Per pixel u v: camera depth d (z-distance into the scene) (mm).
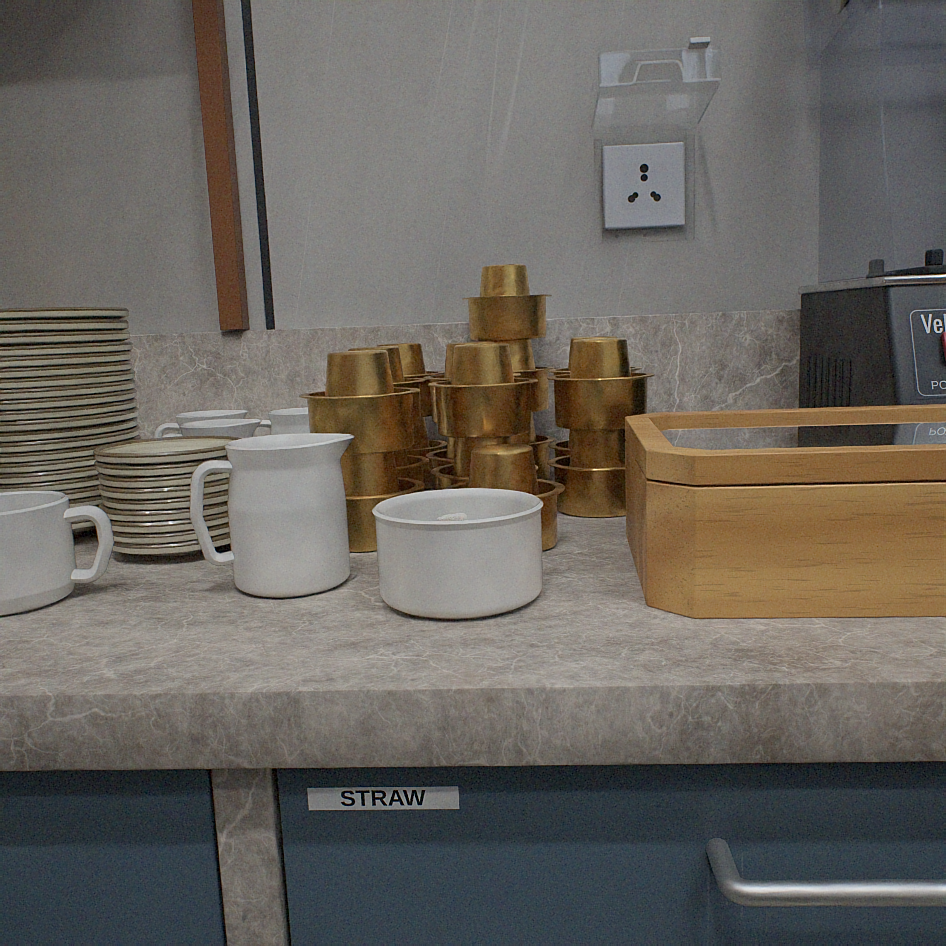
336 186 1002
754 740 422
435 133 987
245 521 569
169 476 660
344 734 432
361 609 549
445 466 803
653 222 982
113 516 670
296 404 1024
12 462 716
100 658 483
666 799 446
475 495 598
